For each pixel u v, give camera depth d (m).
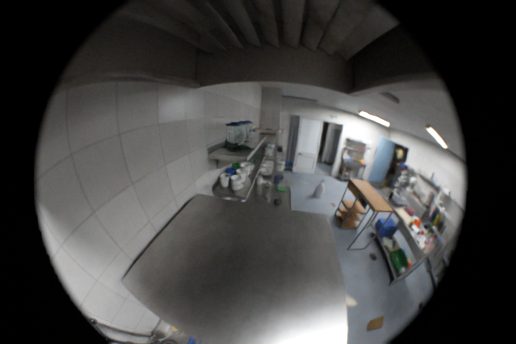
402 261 0.808
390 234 1.432
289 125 4.078
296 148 4.260
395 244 1.195
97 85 0.105
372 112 2.066
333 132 4.905
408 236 0.784
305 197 3.222
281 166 3.010
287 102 3.741
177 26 0.225
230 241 0.448
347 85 0.370
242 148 0.942
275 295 0.265
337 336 0.095
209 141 0.830
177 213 0.593
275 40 0.315
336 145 5.038
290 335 0.143
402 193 1.968
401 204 1.281
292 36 0.272
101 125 0.173
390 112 1.340
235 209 0.617
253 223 0.538
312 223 0.531
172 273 0.294
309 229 0.500
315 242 0.435
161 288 0.234
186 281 0.281
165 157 0.478
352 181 2.008
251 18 0.279
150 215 0.415
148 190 0.404
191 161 0.672
